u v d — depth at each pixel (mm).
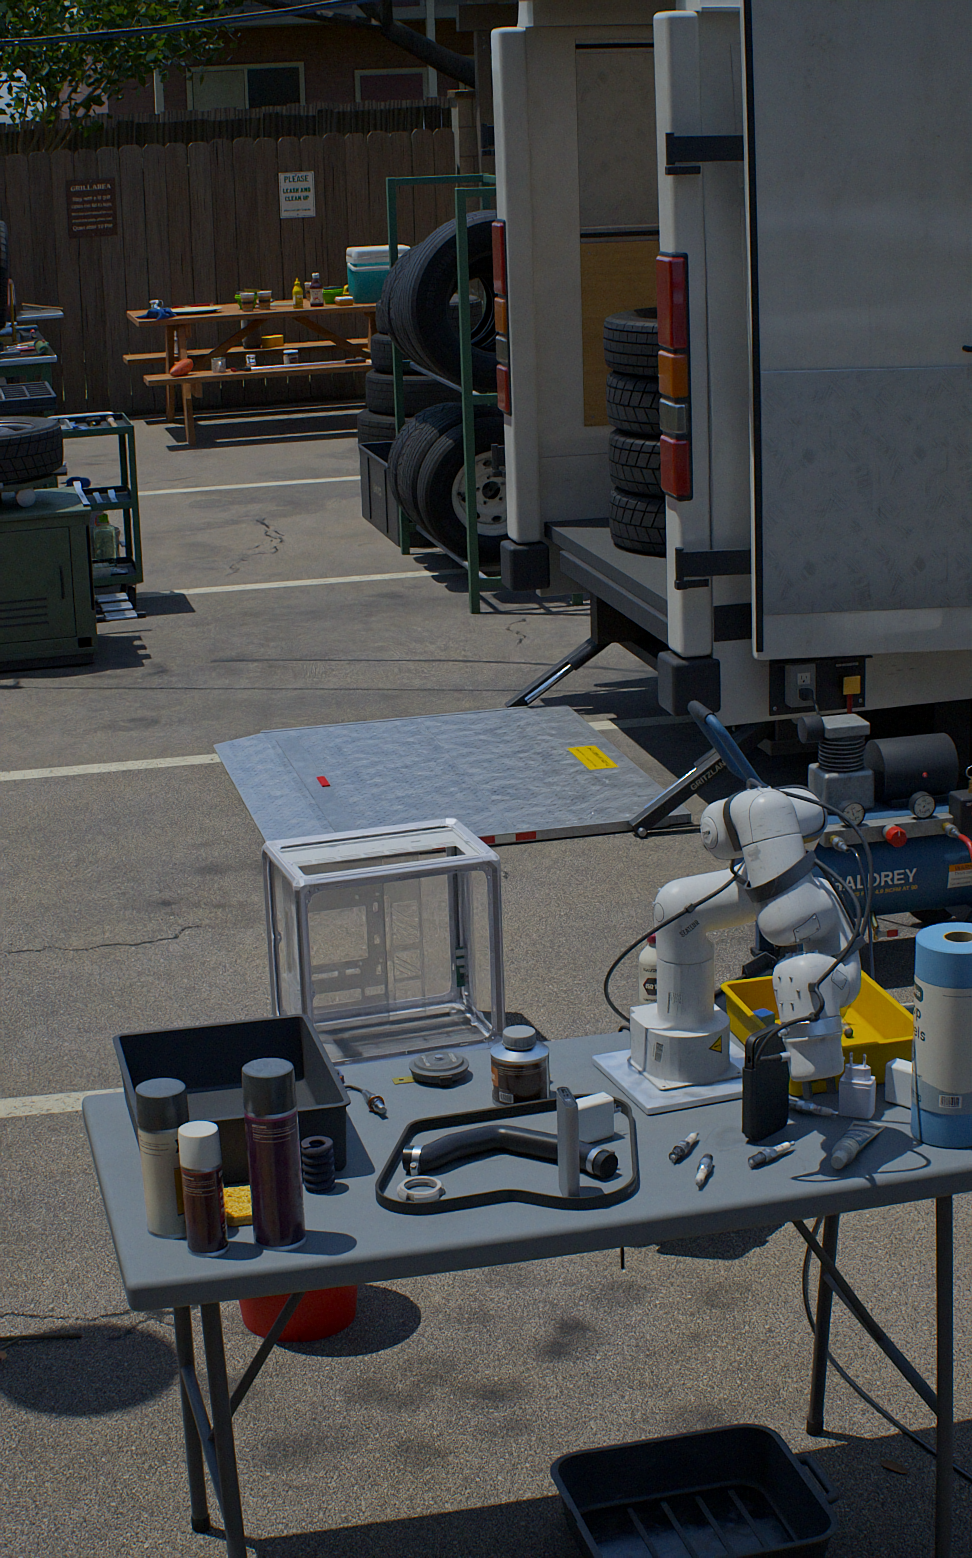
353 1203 3145
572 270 8193
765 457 6430
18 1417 4038
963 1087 3200
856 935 3106
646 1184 3169
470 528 9835
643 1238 3090
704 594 6661
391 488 10959
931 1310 4296
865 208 6278
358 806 7306
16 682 9097
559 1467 3681
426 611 10007
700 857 6839
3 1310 4412
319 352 16346
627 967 6035
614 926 6324
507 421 8291
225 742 8117
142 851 7063
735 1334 4253
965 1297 4335
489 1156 3271
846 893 5828
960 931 3224
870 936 5538
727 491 6590
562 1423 3986
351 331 16358
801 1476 3614
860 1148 3211
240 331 15219
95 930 6421
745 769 5713
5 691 8970
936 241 6315
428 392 13557
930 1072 3212
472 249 9809
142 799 7569
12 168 15552
